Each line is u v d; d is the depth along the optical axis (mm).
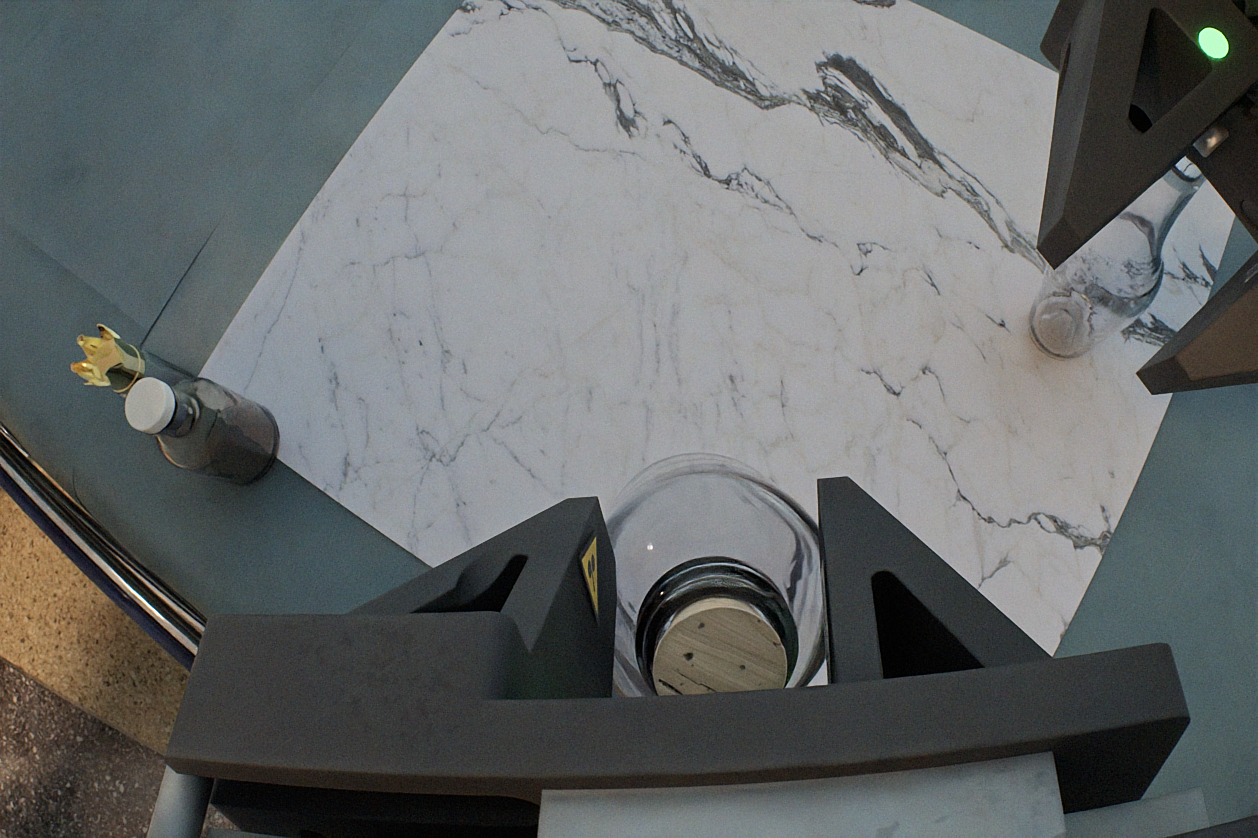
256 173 581
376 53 593
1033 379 485
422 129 570
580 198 543
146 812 1218
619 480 500
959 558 468
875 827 66
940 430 485
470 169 558
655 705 74
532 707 76
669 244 529
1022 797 65
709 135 544
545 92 565
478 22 586
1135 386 477
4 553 1355
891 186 522
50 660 1297
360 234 557
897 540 114
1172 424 470
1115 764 70
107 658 1286
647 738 72
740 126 543
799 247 520
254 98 599
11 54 660
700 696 74
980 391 488
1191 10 110
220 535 523
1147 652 69
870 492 482
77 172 608
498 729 75
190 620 719
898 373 496
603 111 556
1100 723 65
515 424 515
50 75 641
